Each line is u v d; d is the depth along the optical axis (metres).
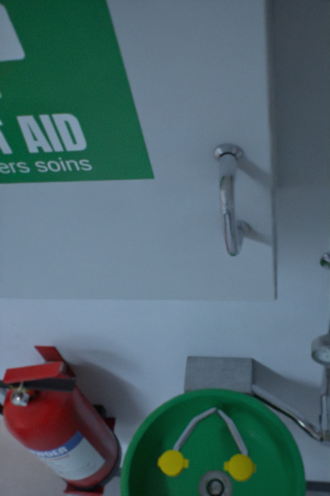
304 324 0.896
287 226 0.700
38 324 0.998
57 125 0.398
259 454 0.977
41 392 1.006
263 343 0.965
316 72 0.515
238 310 0.882
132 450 0.944
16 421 0.998
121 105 0.377
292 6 0.466
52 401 1.004
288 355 0.992
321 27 0.478
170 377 1.129
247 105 0.366
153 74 0.355
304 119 0.561
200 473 0.978
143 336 0.992
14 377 0.933
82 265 0.545
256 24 0.319
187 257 0.515
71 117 0.391
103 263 0.538
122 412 1.331
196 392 0.983
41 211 0.482
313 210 0.671
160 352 1.038
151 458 0.991
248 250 0.496
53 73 0.362
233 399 0.973
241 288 0.548
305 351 0.972
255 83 0.352
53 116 0.392
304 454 1.443
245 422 1.001
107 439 1.211
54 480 1.858
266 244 0.486
